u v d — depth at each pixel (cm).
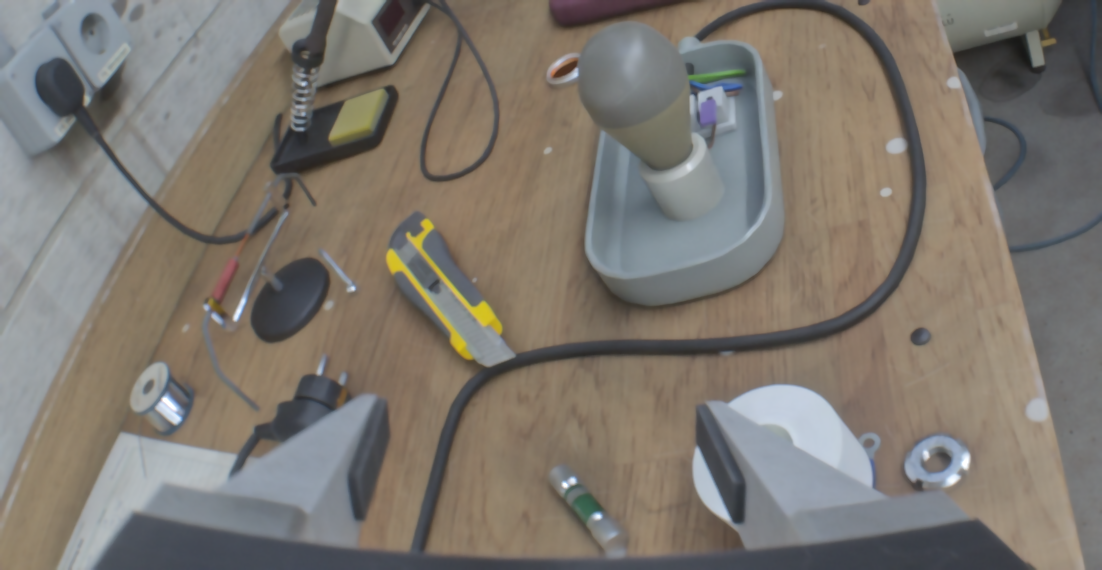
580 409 40.2
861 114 52.1
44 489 36.9
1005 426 32.9
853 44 58.2
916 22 58.0
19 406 41.0
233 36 80.8
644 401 39.6
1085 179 155.8
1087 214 149.1
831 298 41.6
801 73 57.3
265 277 51.9
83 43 55.1
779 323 41.3
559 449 38.4
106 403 46.4
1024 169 163.2
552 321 45.7
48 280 48.4
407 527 36.2
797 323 40.9
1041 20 174.8
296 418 39.4
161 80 68.6
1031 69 184.2
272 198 55.1
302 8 78.3
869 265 42.5
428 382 44.3
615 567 7.3
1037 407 33.1
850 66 56.3
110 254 56.5
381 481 39.0
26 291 45.8
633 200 51.4
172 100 69.3
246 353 50.6
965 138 47.6
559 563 7.2
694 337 42.1
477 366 44.4
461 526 35.7
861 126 51.2
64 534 36.8
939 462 32.6
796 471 11.9
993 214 42.6
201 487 40.4
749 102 55.7
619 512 34.7
